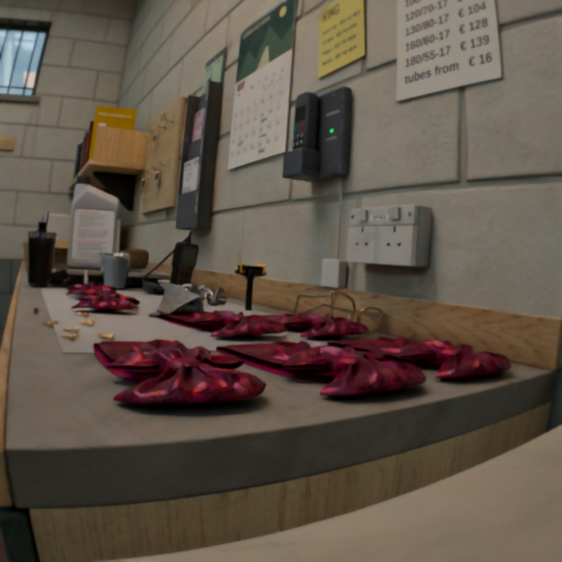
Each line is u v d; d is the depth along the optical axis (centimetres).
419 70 67.4
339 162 81.7
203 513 25.6
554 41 46.4
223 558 14.0
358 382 34.9
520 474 20.8
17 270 274.8
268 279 103.4
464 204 61.1
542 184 50.3
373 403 34.4
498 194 56.1
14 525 19.9
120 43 295.6
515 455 23.5
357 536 15.9
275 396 35.0
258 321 60.7
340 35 85.2
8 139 261.8
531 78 50.3
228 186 127.8
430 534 15.8
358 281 80.1
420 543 15.2
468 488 19.8
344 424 30.5
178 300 72.0
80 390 31.4
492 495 18.8
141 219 211.0
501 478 20.6
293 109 100.4
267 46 110.8
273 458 27.8
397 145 72.6
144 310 79.3
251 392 31.3
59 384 32.0
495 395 39.9
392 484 33.6
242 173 120.7
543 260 50.2
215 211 135.1
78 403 28.5
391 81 73.6
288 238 100.2
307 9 96.7
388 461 33.1
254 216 113.9
